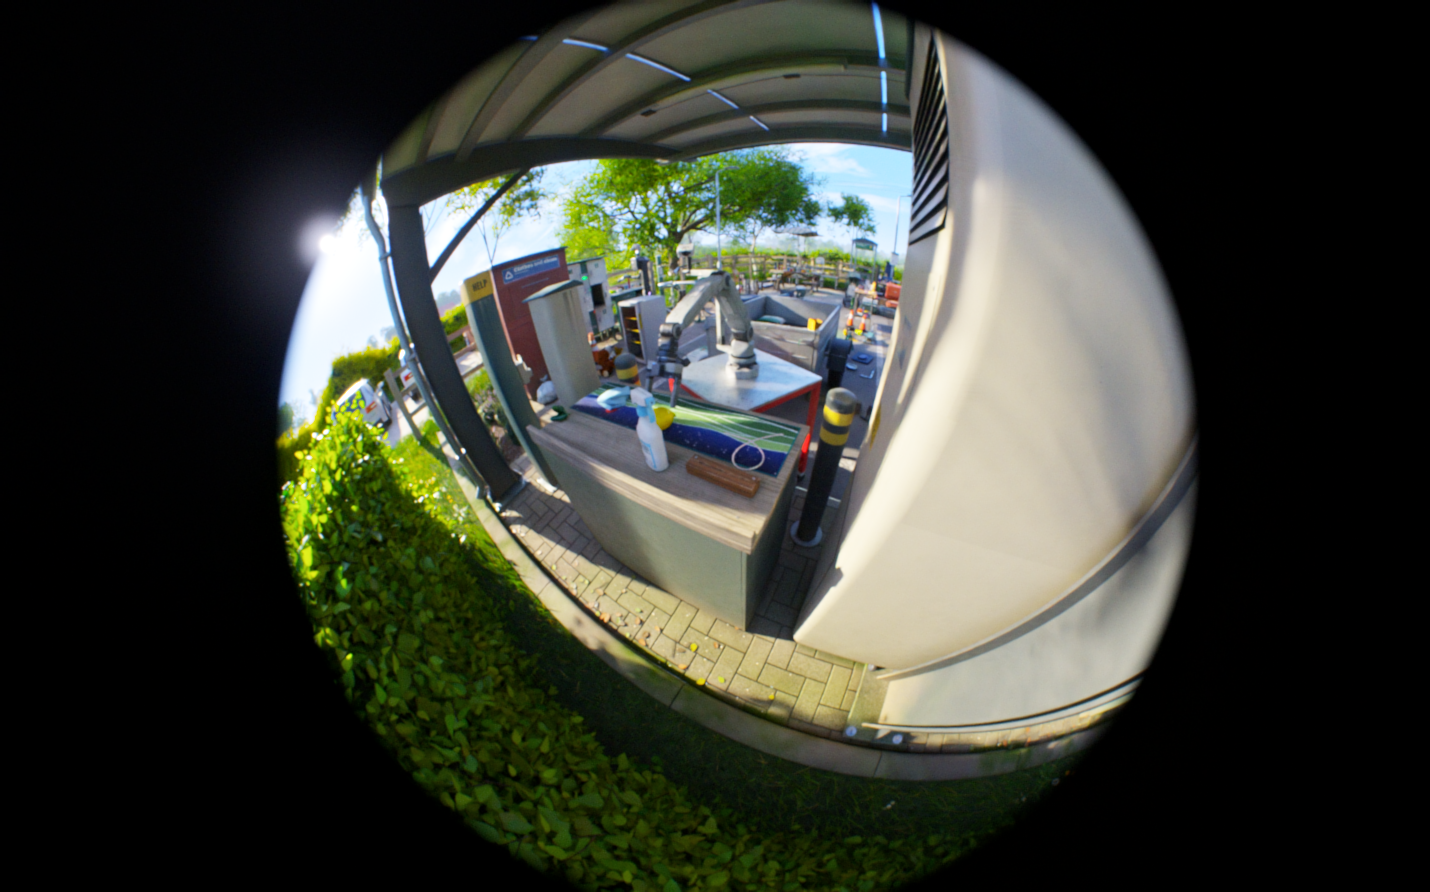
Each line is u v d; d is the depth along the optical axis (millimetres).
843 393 916
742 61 459
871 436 671
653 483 675
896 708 643
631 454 762
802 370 1392
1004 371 179
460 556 1101
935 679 547
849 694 825
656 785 428
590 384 1316
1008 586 311
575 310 1069
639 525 779
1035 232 86
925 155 207
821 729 719
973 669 409
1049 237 78
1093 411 122
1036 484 209
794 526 1541
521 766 208
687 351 3758
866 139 1055
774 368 1408
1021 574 283
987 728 195
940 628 482
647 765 532
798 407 2536
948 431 250
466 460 1332
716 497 640
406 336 694
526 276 2122
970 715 303
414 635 273
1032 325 138
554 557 1345
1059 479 184
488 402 2691
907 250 478
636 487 608
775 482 674
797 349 2118
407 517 637
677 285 5262
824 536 1487
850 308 6464
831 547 790
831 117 1139
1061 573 228
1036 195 61
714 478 656
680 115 1149
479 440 1415
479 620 766
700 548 665
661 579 1111
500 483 1651
